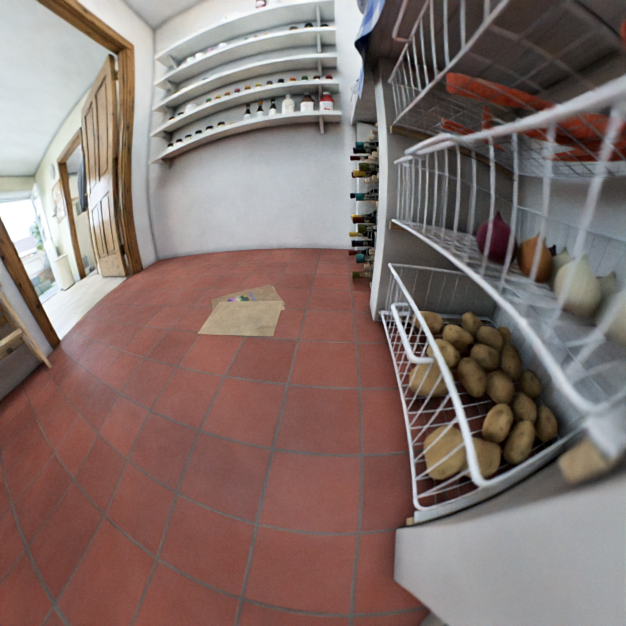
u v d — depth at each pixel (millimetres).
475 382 299
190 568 81
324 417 371
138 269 1206
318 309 693
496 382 288
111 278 1255
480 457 173
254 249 1355
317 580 99
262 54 460
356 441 324
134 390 377
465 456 181
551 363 55
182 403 375
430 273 525
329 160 997
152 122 695
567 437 67
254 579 92
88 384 338
